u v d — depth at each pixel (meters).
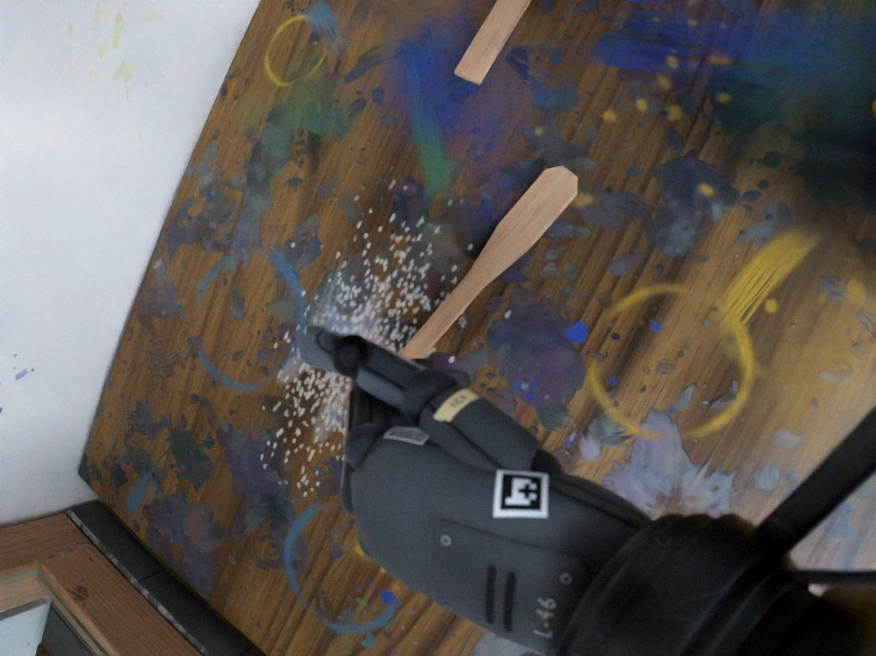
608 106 0.271
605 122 0.271
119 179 0.348
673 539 0.105
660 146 0.260
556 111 0.281
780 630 0.085
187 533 0.368
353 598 0.315
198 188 0.377
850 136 0.226
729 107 0.248
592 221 0.272
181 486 0.372
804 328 0.232
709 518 0.113
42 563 0.363
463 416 0.144
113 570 0.394
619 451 0.262
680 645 0.085
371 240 0.321
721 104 0.249
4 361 0.330
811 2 0.233
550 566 0.119
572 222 0.276
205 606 0.402
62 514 0.421
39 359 0.353
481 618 0.134
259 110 0.359
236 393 0.355
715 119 0.250
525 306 0.284
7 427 0.351
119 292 0.390
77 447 0.417
